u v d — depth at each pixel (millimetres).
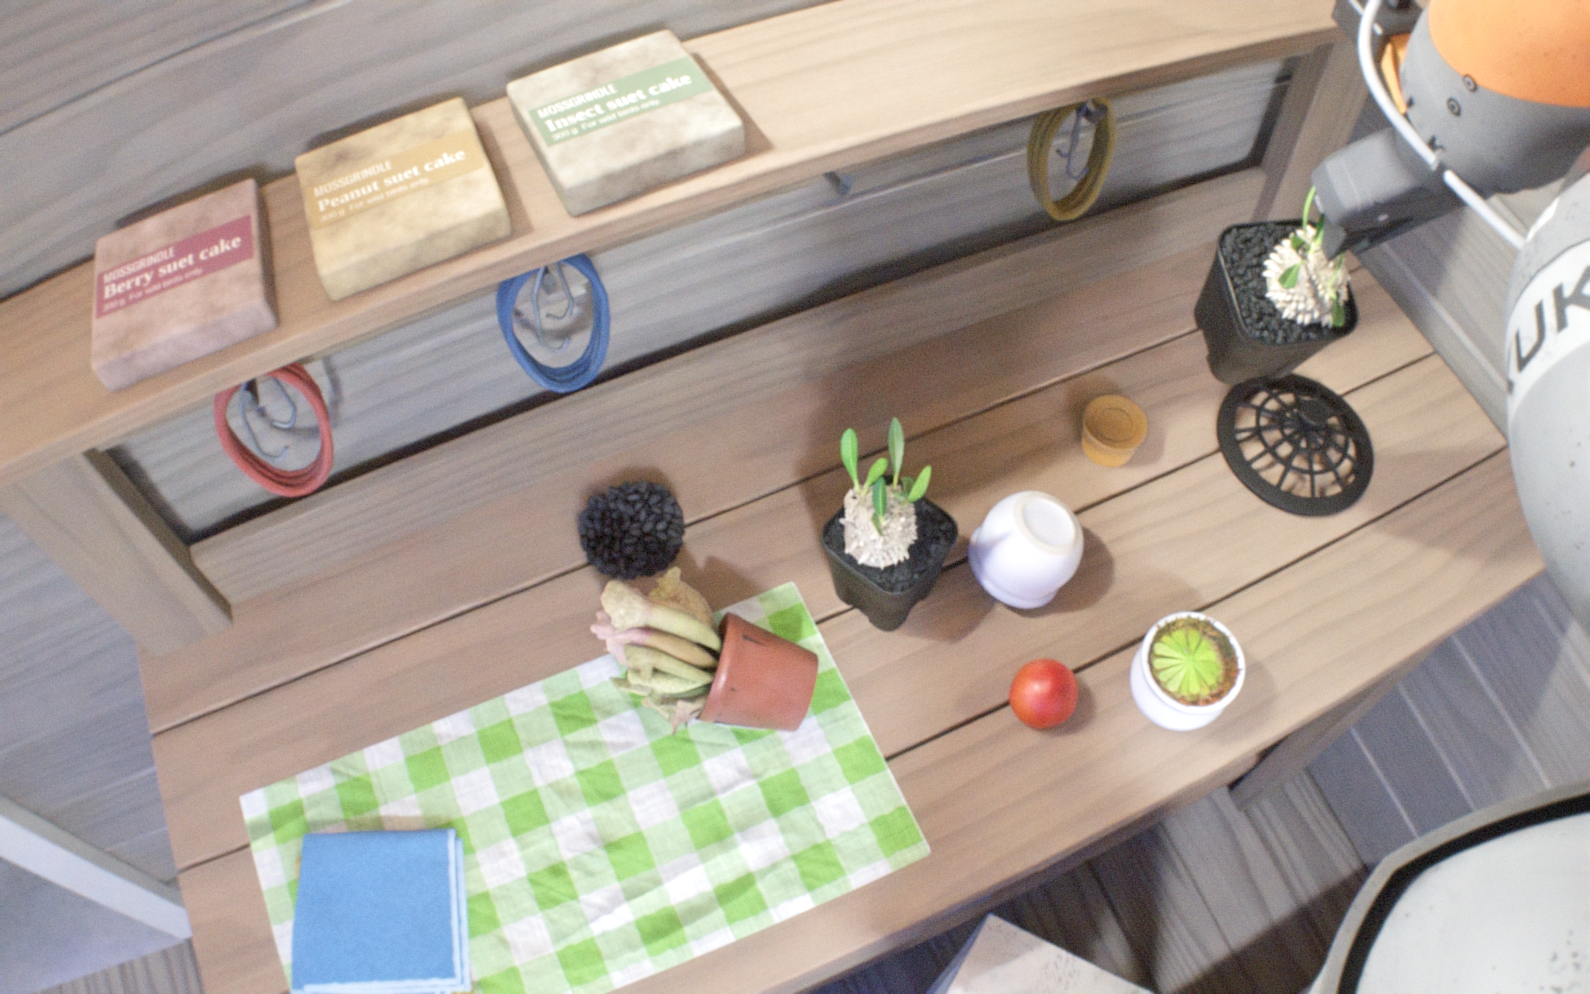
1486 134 416
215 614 956
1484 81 392
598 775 912
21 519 751
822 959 834
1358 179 518
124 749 1188
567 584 1003
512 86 679
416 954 817
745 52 734
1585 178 283
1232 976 1599
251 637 976
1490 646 1254
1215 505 1036
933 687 949
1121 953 1628
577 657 967
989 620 980
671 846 881
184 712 937
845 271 1077
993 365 1121
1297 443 1031
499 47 720
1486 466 1055
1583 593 274
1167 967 1613
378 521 991
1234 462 1045
